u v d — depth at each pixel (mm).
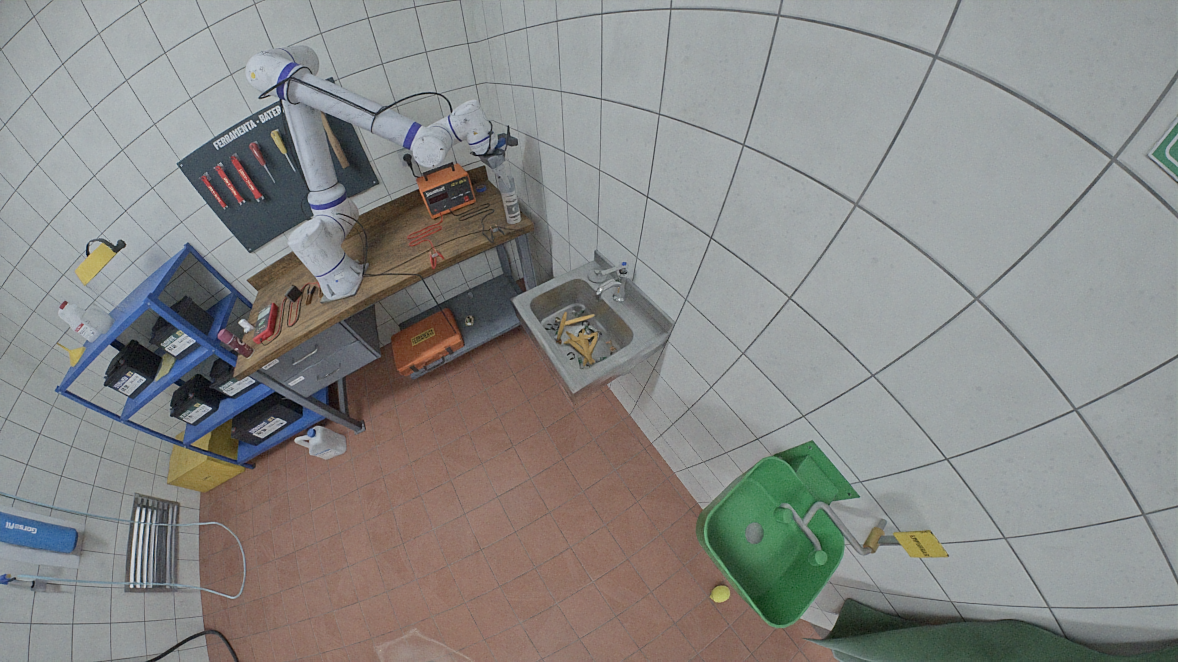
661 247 671
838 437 398
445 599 918
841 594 438
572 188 912
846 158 237
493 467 1333
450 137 733
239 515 1001
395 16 671
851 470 381
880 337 283
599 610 897
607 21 413
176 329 606
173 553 594
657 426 1209
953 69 85
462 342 1570
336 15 552
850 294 310
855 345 326
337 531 1065
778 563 412
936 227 172
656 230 657
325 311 890
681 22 308
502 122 1139
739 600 843
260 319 839
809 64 210
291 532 1014
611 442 1394
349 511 1143
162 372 620
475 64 984
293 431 1282
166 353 670
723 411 725
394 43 749
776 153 320
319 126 633
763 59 254
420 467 1325
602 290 791
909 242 208
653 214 638
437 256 1033
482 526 1148
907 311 236
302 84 419
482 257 1835
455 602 913
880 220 233
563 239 1190
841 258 303
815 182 291
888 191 209
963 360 175
